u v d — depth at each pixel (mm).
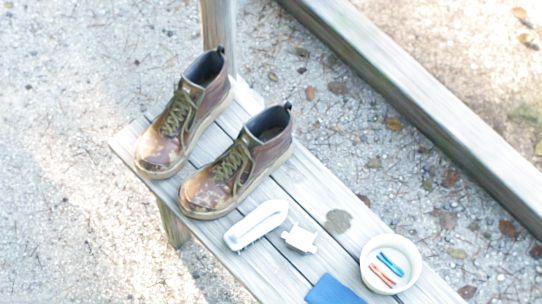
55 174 2312
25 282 2229
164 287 2216
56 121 2356
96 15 2447
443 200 2263
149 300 2207
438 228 2241
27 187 2304
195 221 1785
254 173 1747
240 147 1687
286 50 2396
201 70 1783
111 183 2300
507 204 2225
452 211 2254
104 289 2218
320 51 2396
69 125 2352
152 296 2210
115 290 2217
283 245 1765
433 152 2302
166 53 2406
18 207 2288
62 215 2278
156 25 2433
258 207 1752
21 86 2390
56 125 2349
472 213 2251
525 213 2183
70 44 2423
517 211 2209
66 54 2414
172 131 1765
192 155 1827
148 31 2428
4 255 2251
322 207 1786
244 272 1751
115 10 2450
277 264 1754
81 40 2425
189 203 1738
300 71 2376
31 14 2454
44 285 2226
